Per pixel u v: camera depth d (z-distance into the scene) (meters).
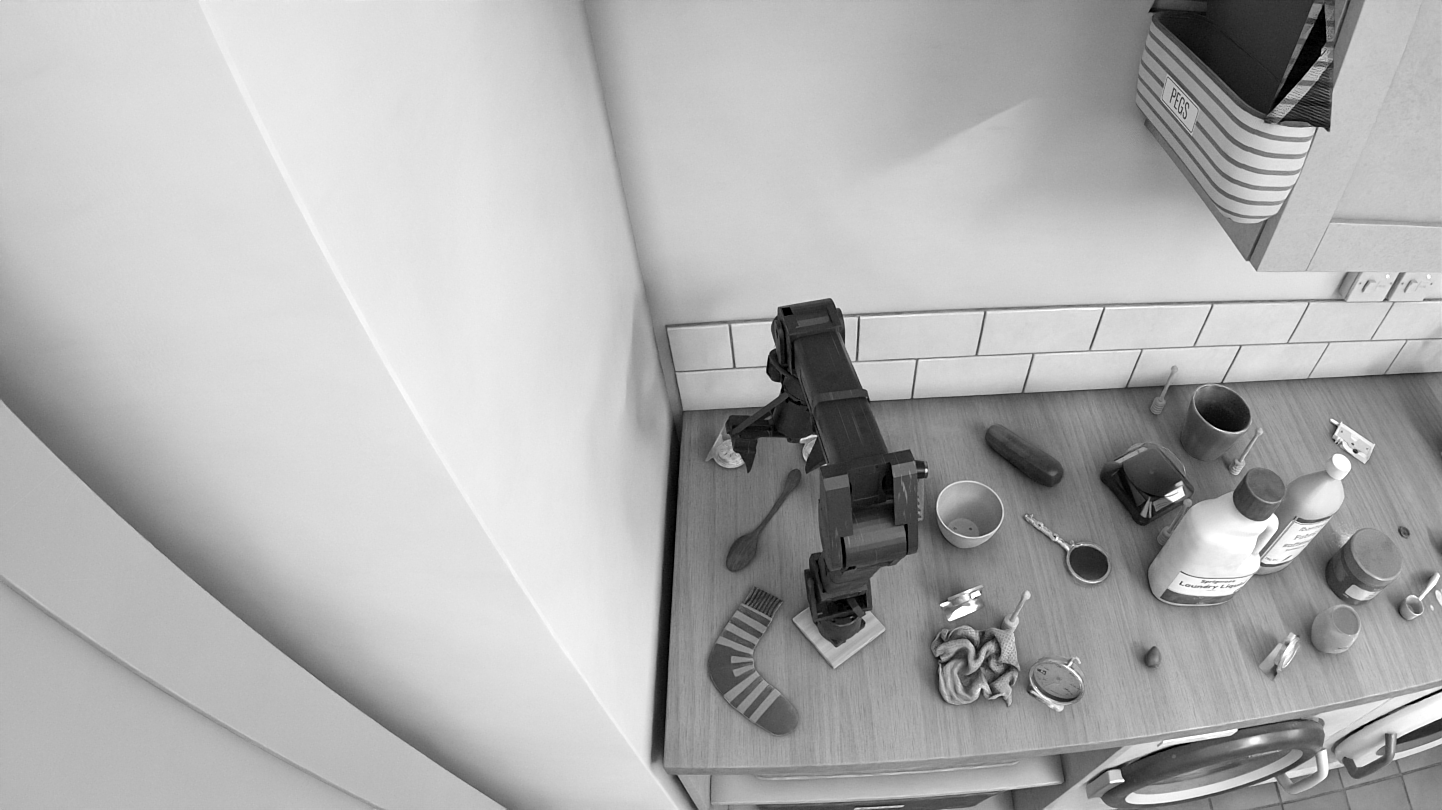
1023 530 1.098
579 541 0.697
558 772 0.974
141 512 0.486
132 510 0.485
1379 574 0.871
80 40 0.222
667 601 1.177
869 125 0.908
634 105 0.895
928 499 1.155
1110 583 1.021
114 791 0.331
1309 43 0.440
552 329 0.648
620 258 0.953
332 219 0.311
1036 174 0.948
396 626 0.609
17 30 0.214
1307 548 1.002
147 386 0.377
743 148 0.940
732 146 0.938
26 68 0.227
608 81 0.870
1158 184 0.943
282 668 0.496
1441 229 0.605
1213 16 0.611
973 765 1.222
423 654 0.655
